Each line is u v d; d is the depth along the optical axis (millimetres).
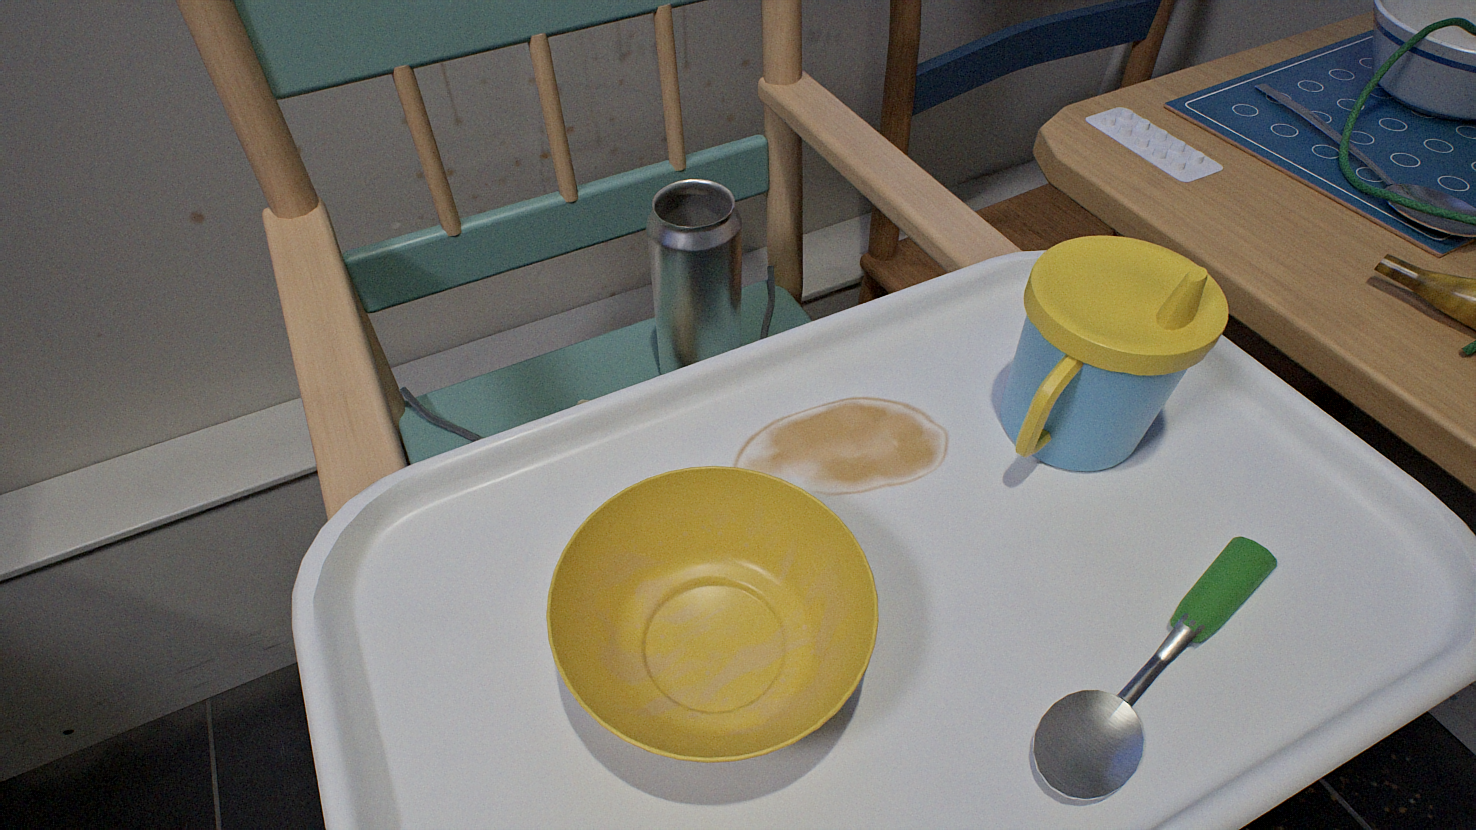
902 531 359
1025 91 1161
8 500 893
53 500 891
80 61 670
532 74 840
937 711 307
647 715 296
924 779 292
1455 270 484
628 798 290
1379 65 588
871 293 1008
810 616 322
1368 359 440
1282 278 484
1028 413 336
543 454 389
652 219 569
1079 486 372
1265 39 1060
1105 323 324
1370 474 358
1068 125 599
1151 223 526
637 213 660
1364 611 329
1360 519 357
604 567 322
